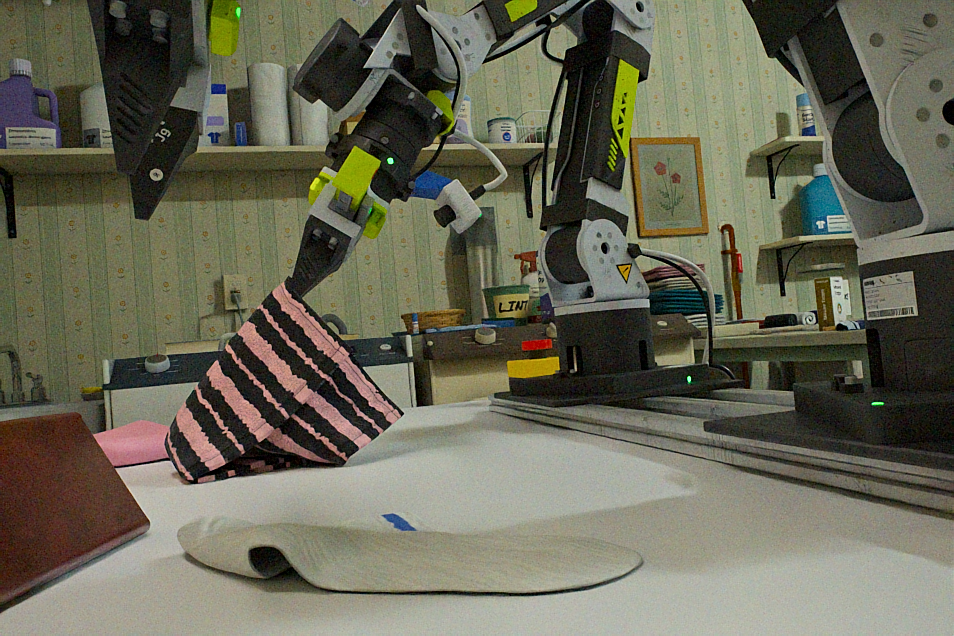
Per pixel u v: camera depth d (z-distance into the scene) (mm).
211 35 364
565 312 745
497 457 536
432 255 2713
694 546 277
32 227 2368
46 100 2401
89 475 360
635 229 2940
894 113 330
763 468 398
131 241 2444
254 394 572
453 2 2792
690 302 2574
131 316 2430
